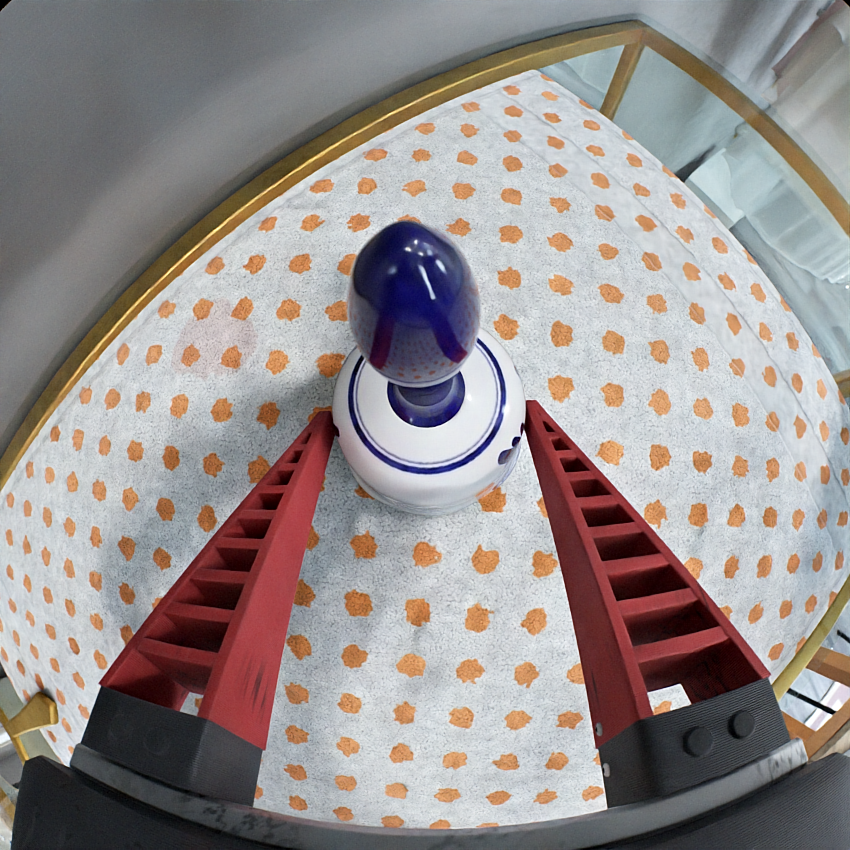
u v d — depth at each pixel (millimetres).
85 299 180
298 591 161
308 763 149
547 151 186
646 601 57
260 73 144
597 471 89
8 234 107
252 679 59
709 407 165
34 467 173
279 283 179
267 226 185
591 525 83
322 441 115
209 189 191
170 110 129
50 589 163
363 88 196
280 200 187
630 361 169
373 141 190
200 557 72
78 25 57
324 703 153
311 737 151
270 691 64
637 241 177
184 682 60
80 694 153
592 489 89
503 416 101
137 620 160
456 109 193
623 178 183
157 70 105
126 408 174
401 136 190
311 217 184
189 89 126
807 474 158
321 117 199
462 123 191
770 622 149
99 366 179
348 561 162
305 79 165
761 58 438
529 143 187
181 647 54
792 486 158
